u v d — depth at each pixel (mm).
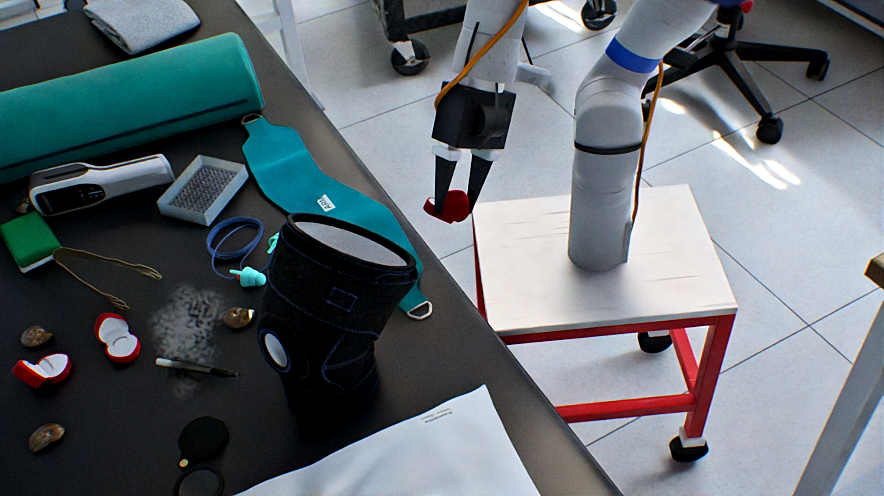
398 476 942
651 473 1649
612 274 1390
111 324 1210
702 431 1581
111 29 1761
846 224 2085
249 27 1796
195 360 1190
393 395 1131
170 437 1105
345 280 962
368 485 939
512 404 1112
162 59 1546
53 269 1328
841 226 2081
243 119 1564
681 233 1446
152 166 1408
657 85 1211
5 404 1154
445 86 1005
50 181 1378
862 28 2671
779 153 2280
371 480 944
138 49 1727
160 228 1383
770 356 1825
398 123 2456
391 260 1093
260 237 1348
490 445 980
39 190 1371
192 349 1204
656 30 1100
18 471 1080
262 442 1092
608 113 1167
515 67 1010
